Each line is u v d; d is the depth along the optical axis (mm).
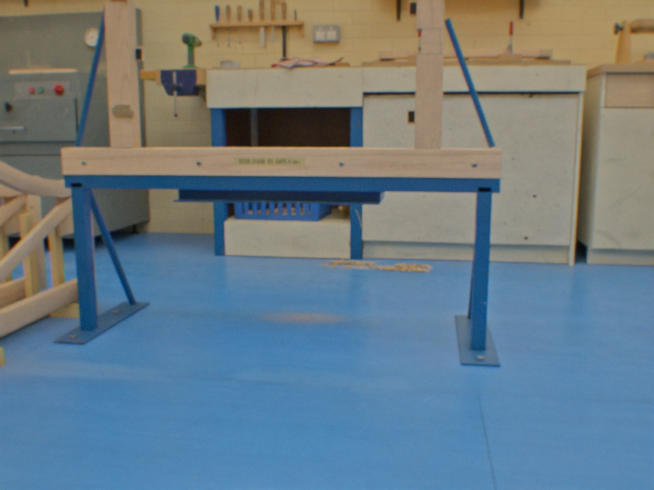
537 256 3029
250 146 3725
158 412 1401
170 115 3860
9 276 2174
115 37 1786
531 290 2499
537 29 3466
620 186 2875
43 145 3209
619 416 1373
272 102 3027
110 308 2242
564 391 1512
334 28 3589
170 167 1825
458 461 1190
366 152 1734
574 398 1471
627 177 2864
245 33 3710
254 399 1473
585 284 2597
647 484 1100
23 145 3226
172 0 3742
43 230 1961
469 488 1097
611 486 1096
